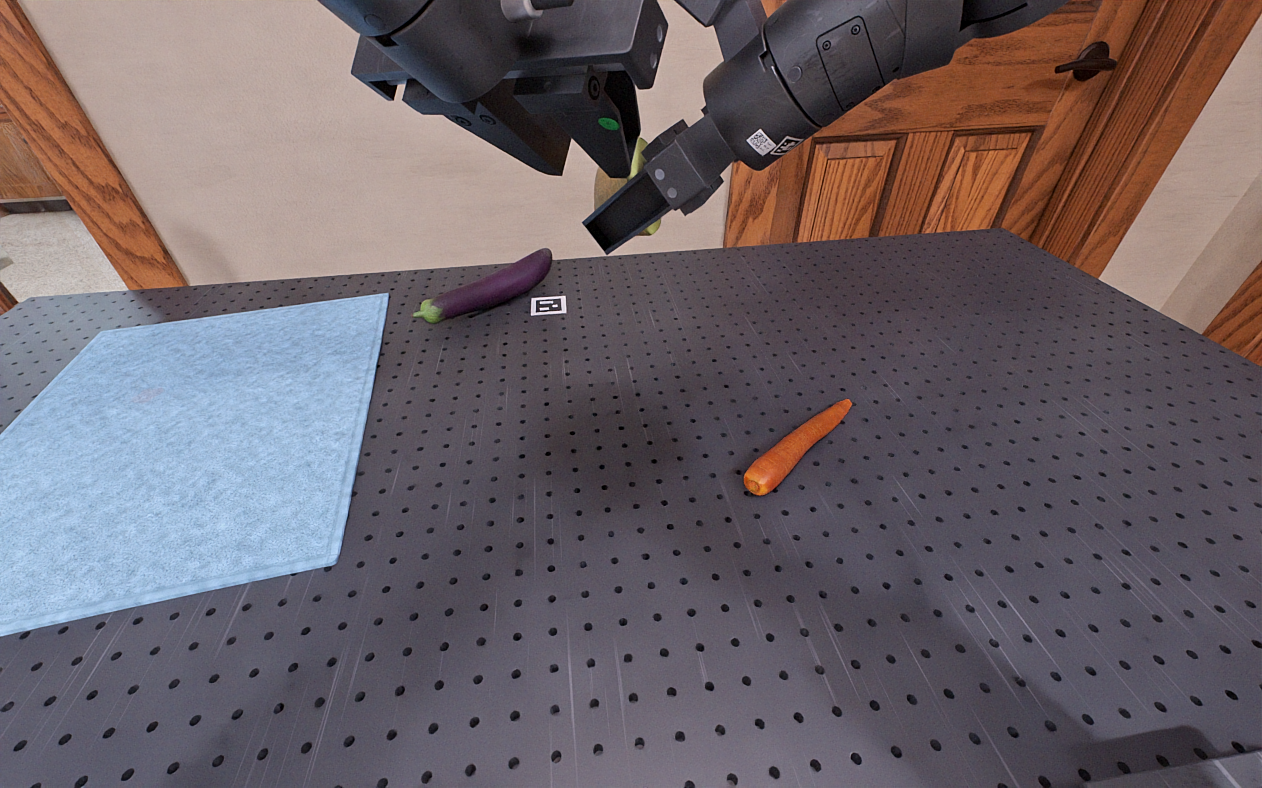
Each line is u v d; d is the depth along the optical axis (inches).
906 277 30.58
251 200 33.56
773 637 14.25
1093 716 12.56
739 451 19.69
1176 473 18.50
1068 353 24.32
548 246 38.24
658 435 20.45
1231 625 14.22
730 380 23.13
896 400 22.07
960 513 17.29
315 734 12.52
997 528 16.80
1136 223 44.16
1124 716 12.73
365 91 30.75
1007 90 39.83
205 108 30.19
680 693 13.10
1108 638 14.00
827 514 17.34
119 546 16.61
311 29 28.62
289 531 16.96
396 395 22.68
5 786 11.81
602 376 23.51
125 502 18.02
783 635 14.21
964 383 22.69
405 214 35.43
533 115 10.57
